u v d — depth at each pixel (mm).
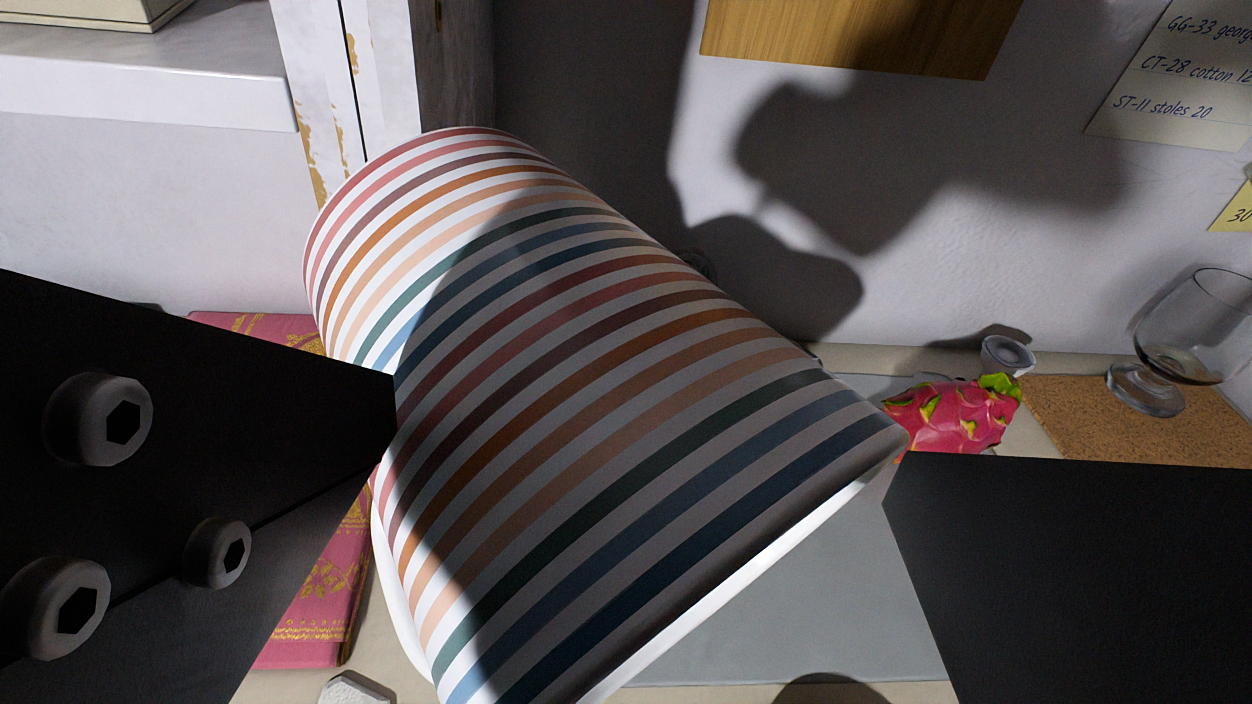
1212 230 612
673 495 79
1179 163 561
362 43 184
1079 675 56
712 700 417
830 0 420
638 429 85
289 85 196
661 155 529
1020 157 549
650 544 76
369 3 177
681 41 468
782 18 426
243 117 200
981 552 73
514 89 485
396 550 104
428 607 94
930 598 82
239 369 57
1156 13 473
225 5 231
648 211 565
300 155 511
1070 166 557
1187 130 538
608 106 498
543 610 78
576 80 483
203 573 53
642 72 481
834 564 497
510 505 85
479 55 364
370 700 391
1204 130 539
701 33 464
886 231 594
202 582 53
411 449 98
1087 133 535
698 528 76
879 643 456
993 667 68
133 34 204
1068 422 635
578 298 100
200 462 54
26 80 189
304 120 198
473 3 326
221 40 208
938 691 436
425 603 95
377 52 186
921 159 545
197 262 576
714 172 542
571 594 77
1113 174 565
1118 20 475
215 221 548
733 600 468
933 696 434
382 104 196
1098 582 55
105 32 203
